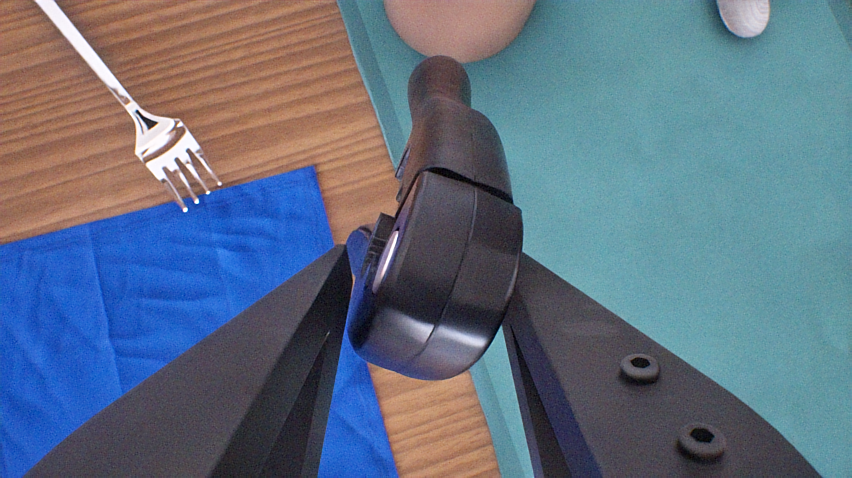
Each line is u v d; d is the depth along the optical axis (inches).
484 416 12.16
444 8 10.95
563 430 3.02
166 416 2.92
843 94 13.59
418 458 11.98
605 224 12.87
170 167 12.57
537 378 3.52
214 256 12.44
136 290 12.27
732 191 13.08
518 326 3.94
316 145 12.97
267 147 12.92
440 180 3.78
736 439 2.54
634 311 12.59
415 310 3.42
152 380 3.18
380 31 13.41
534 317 3.56
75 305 12.17
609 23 13.65
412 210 3.53
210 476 2.56
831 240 13.01
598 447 2.57
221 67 13.18
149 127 12.73
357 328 4.04
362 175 12.90
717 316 12.62
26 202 12.53
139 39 13.22
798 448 12.22
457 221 3.53
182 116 12.97
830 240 13.01
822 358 12.57
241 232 12.54
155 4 13.37
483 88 13.28
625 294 12.64
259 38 13.33
